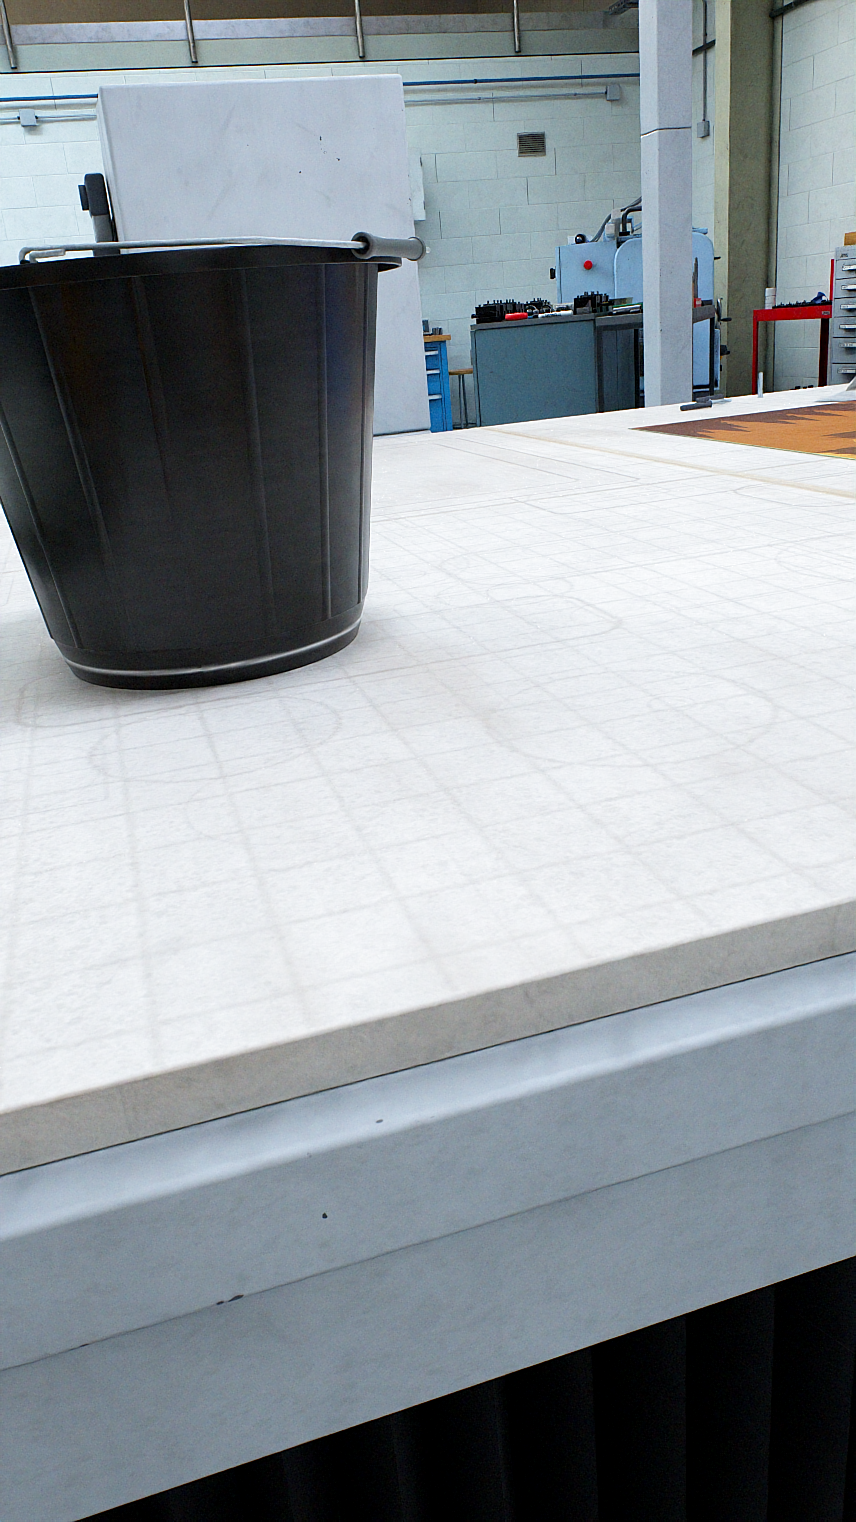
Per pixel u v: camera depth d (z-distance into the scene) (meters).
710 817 0.496
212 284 0.633
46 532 0.713
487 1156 0.378
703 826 0.489
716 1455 0.536
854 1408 0.565
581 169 8.898
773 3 7.449
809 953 0.424
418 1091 0.376
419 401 2.533
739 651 0.721
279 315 0.660
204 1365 0.378
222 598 0.717
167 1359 0.372
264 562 0.717
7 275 0.609
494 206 8.797
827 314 6.625
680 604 0.843
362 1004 0.383
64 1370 0.361
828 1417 0.523
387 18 8.147
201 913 0.454
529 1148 0.382
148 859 0.506
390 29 8.176
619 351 4.876
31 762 0.641
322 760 0.603
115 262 0.601
